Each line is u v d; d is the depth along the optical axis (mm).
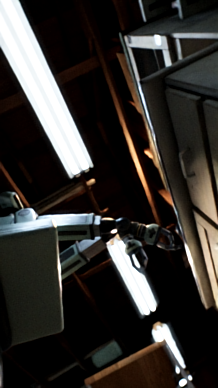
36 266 1138
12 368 4826
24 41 1692
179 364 1505
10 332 1217
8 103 2419
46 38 3237
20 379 4892
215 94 574
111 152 4174
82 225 1231
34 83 1823
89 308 4930
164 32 1187
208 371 5245
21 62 1736
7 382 4871
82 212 4603
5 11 1642
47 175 4389
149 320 5211
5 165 4178
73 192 3019
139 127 3413
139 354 1597
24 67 1753
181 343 5440
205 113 605
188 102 647
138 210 4788
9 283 1132
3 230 1060
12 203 1699
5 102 2408
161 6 1346
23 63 1745
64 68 3562
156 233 1224
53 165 4380
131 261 1333
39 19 3077
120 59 1772
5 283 1125
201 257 1137
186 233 1045
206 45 1209
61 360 5000
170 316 5285
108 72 2437
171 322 5312
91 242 1406
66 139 2104
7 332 1167
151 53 1610
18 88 3488
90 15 2200
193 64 737
